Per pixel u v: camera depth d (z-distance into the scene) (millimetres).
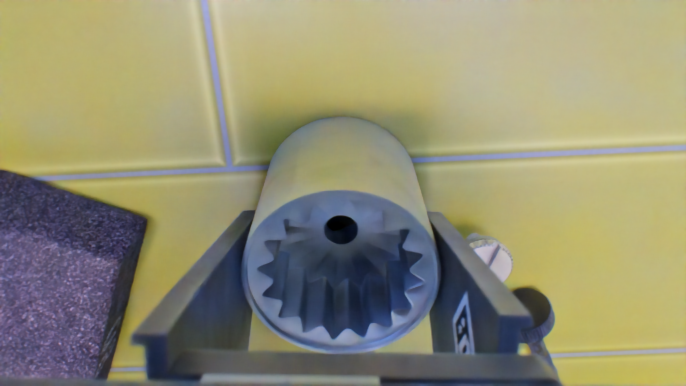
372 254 141
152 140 155
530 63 143
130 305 182
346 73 145
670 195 160
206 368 71
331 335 130
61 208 153
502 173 157
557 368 191
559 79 145
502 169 157
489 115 149
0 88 148
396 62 143
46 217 147
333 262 143
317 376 69
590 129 151
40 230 142
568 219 164
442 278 119
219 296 100
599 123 150
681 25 138
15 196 150
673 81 144
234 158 157
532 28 139
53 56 144
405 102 148
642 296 176
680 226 164
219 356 75
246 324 128
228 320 108
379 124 151
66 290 148
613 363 190
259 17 139
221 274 101
